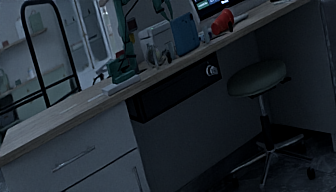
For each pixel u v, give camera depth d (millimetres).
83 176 1231
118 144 1280
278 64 1743
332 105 1807
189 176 2093
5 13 5462
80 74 5661
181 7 2023
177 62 1344
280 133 2368
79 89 2567
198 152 2112
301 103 2033
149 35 1630
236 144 2227
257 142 2149
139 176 1320
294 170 1903
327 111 1854
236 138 2225
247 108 2251
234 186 2002
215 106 2148
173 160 2044
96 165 1249
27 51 5639
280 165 2019
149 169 1983
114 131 1272
